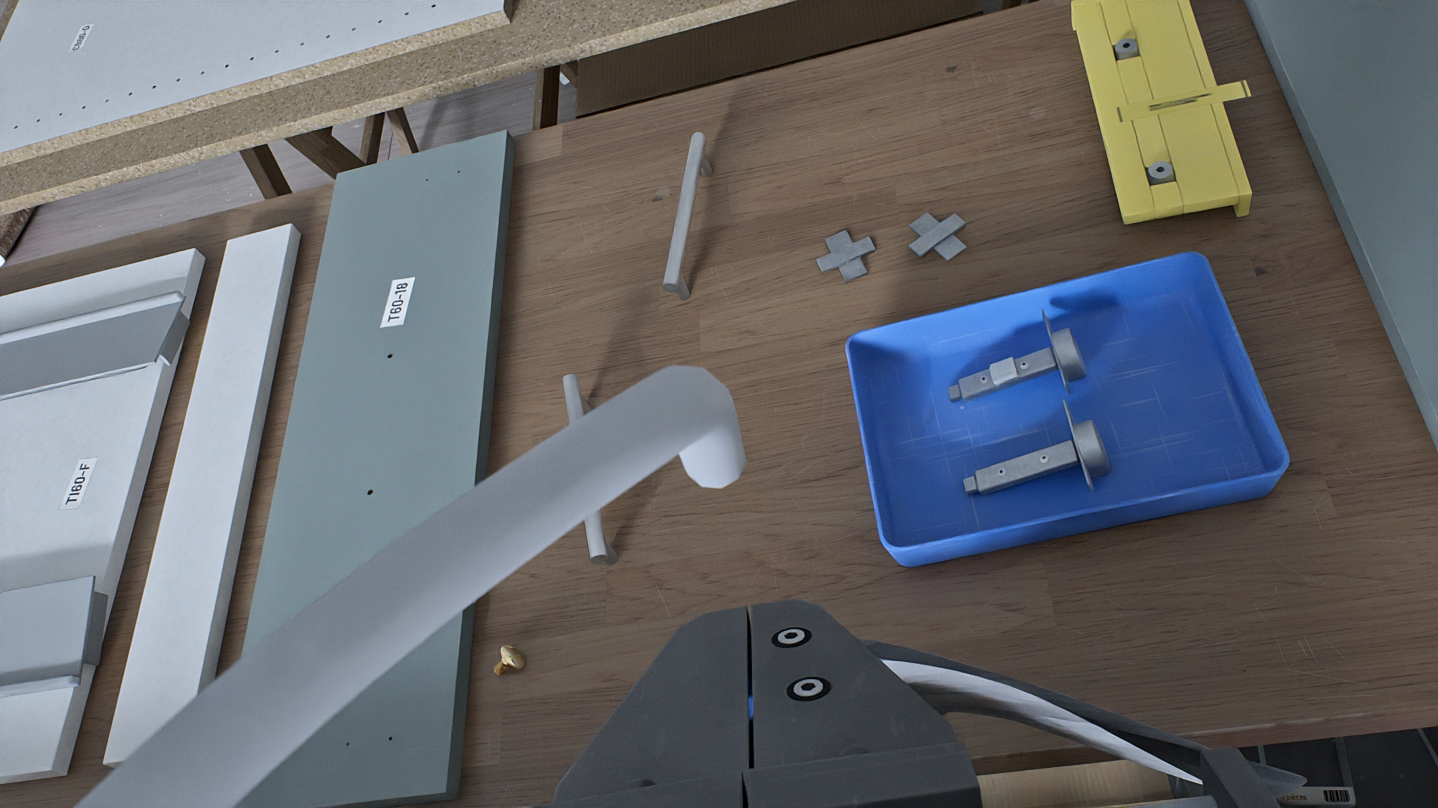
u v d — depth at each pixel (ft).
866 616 2.349
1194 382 2.388
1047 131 2.862
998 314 2.528
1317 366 2.341
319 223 3.513
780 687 0.697
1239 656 2.100
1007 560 2.322
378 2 4.057
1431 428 2.190
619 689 2.426
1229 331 2.311
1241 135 2.686
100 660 2.881
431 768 2.394
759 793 0.562
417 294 3.139
